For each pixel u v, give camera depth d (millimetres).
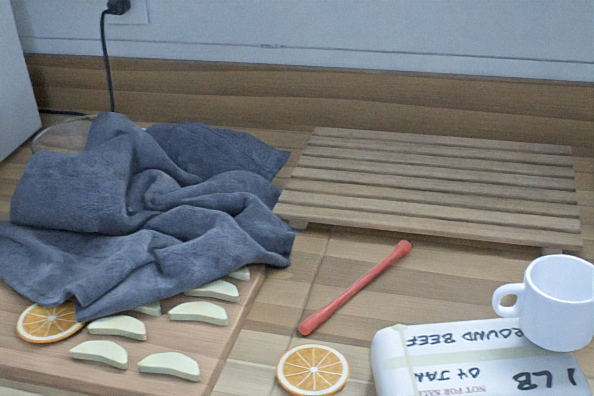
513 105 923
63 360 629
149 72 1043
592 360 615
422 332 588
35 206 763
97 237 779
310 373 617
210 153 892
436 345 574
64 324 664
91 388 607
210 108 1050
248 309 689
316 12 942
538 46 889
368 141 935
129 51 1052
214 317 655
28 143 1030
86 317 655
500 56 913
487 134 956
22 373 624
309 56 980
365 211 804
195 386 595
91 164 754
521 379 538
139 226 757
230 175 816
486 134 956
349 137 952
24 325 664
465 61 925
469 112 945
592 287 555
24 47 1098
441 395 531
